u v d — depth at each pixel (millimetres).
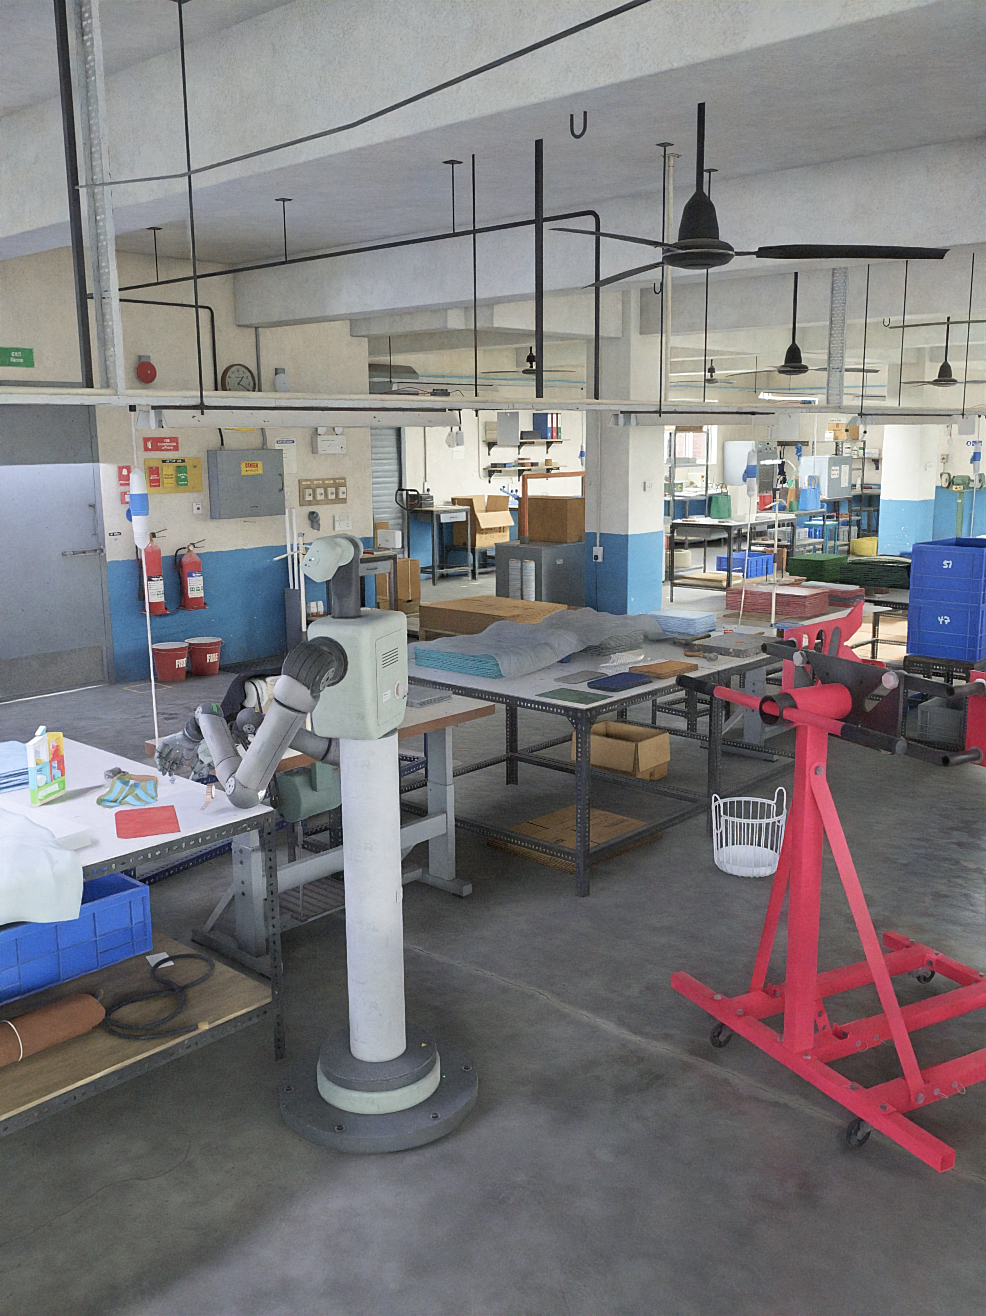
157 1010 3290
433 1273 2536
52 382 7935
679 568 14352
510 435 4820
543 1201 2769
